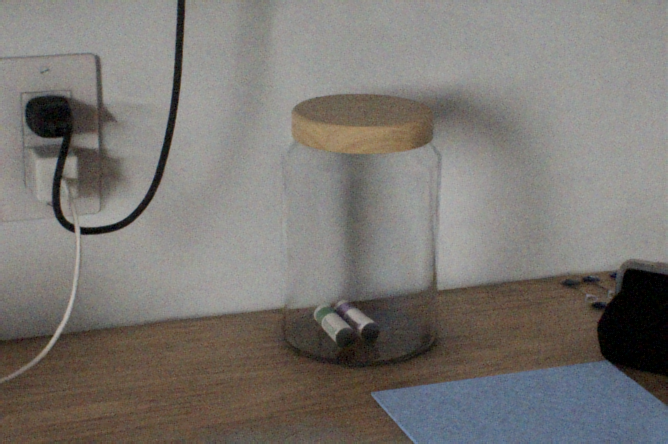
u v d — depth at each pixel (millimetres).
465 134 1196
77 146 1089
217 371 1053
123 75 1090
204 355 1078
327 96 1095
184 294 1156
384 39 1149
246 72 1120
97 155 1095
